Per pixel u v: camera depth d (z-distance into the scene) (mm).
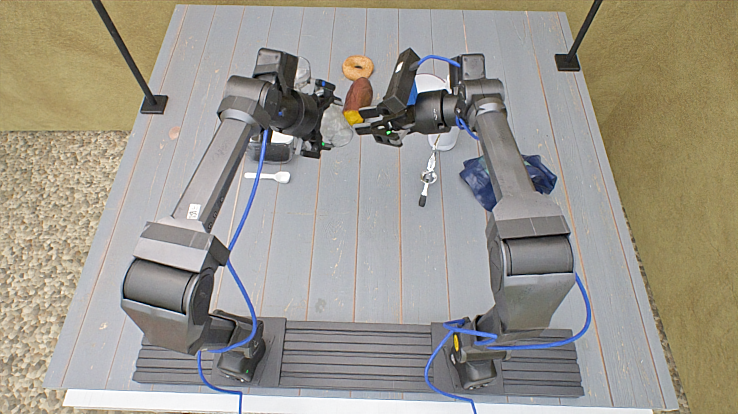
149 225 530
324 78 1310
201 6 1466
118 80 1872
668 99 1656
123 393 898
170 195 1118
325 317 968
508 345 685
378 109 869
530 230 532
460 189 1125
